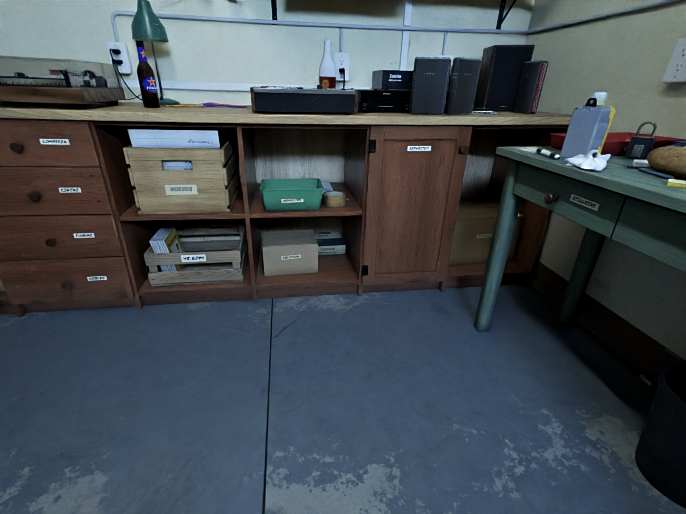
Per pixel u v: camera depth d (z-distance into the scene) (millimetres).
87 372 1286
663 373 940
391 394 1218
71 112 1248
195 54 1717
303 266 1774
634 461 1030
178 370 1300
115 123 1313
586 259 1443
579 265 1478
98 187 1378
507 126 1518
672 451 903
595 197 939
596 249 1429
